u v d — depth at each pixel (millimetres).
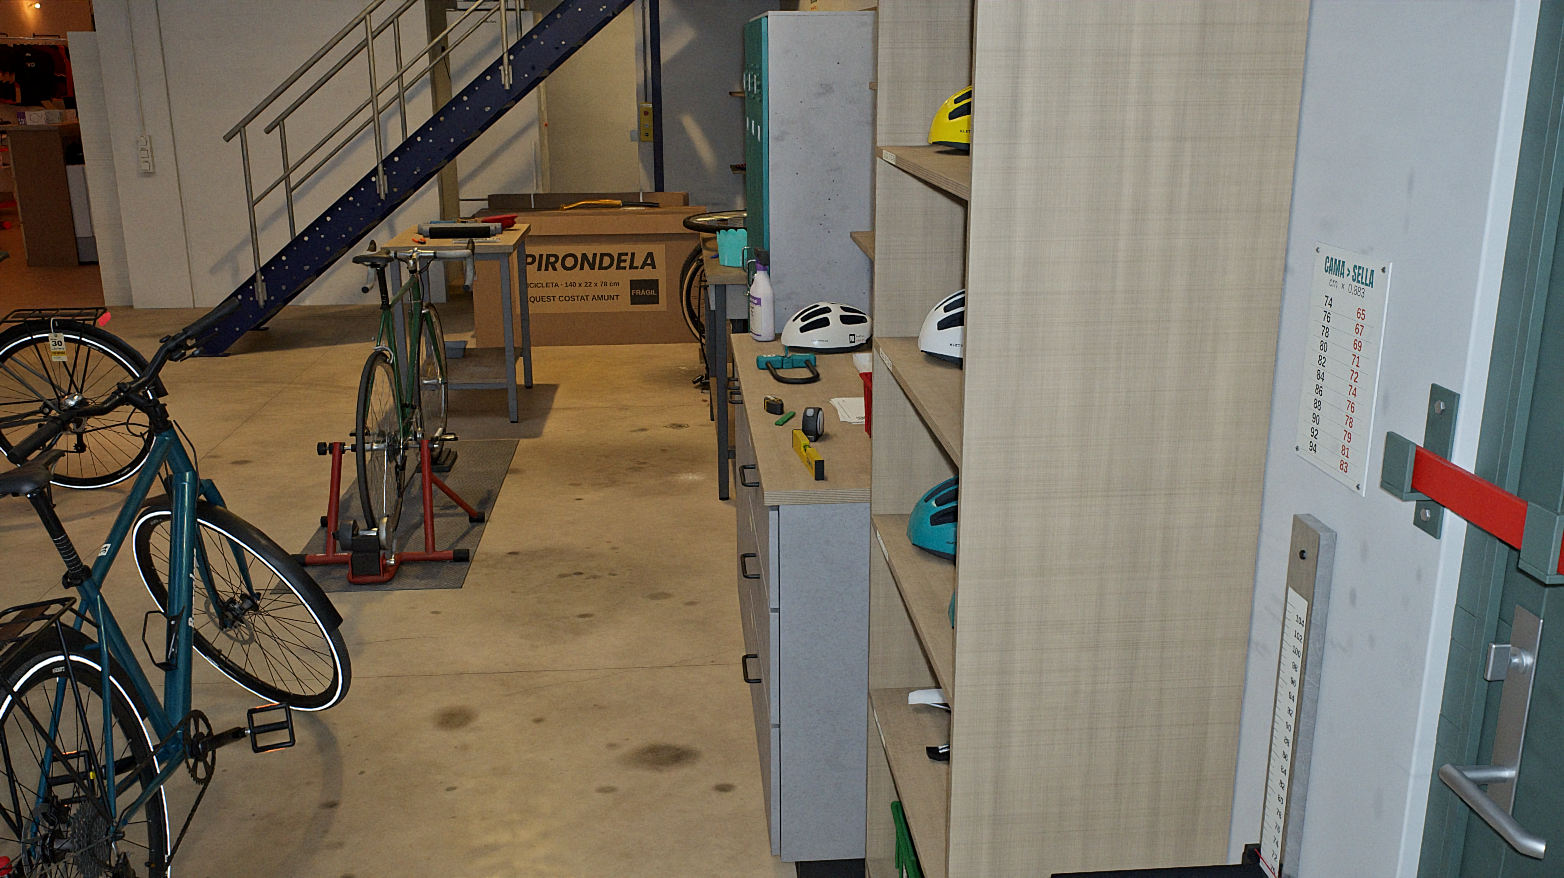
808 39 3792
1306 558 1586
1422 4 1350
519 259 6927
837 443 2852
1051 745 1819
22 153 11123
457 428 6362
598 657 3933
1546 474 1230
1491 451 1288
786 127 3854
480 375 6453
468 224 6537
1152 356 1681
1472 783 1268
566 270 8034
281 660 3924
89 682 2546
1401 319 1405
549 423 6440
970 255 1629
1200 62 1588
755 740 3453
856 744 2715
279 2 8989
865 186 3916
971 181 1607
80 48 9083
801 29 3784
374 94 7589
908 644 2611
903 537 2411
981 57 1567
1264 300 1673
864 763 2728
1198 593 1775
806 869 2795
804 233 3940
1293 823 1654
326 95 9172
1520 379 1241
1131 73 1585
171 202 9254
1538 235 1209
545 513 5174
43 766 2458
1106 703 1809
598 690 3729
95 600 2613
